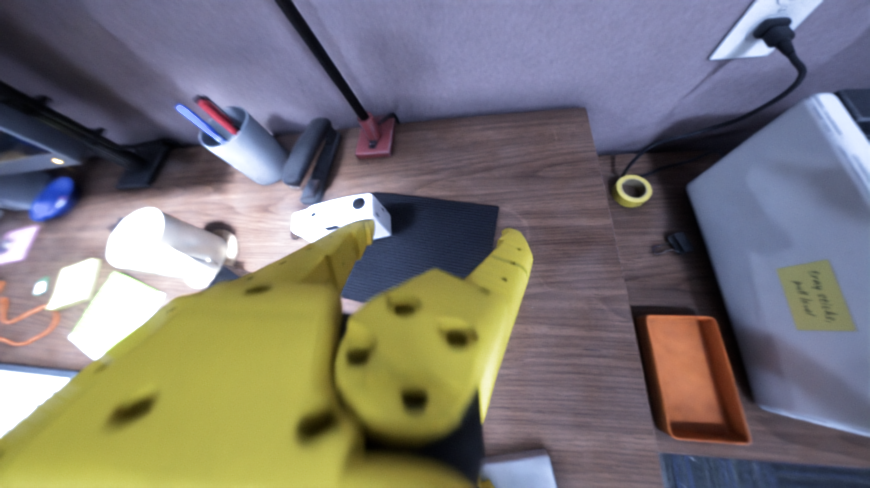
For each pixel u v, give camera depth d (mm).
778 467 708
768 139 291
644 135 449
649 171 455
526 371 274
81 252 462
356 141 437
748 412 317
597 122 429
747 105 375
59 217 509
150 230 347
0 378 360
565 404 258
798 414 264
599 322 279
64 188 536
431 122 424
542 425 255
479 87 381
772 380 290
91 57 351
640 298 385
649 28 292
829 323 239
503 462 236
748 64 319
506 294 63
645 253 407
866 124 235
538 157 366
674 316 344
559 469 240
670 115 405
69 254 466
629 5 272
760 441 305
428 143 409
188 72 374
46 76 380
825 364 241
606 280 293
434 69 358
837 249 233
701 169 440
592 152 354
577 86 370
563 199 337
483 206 348
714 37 294
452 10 289
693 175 439
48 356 390
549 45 319
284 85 392
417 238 348
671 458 759
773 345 290
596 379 261
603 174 468
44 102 362
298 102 422
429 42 324
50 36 322
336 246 85
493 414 265
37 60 354
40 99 359
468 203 354
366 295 331
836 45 286
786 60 309
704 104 381
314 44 267
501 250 83
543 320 289
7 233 531
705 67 328
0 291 467
